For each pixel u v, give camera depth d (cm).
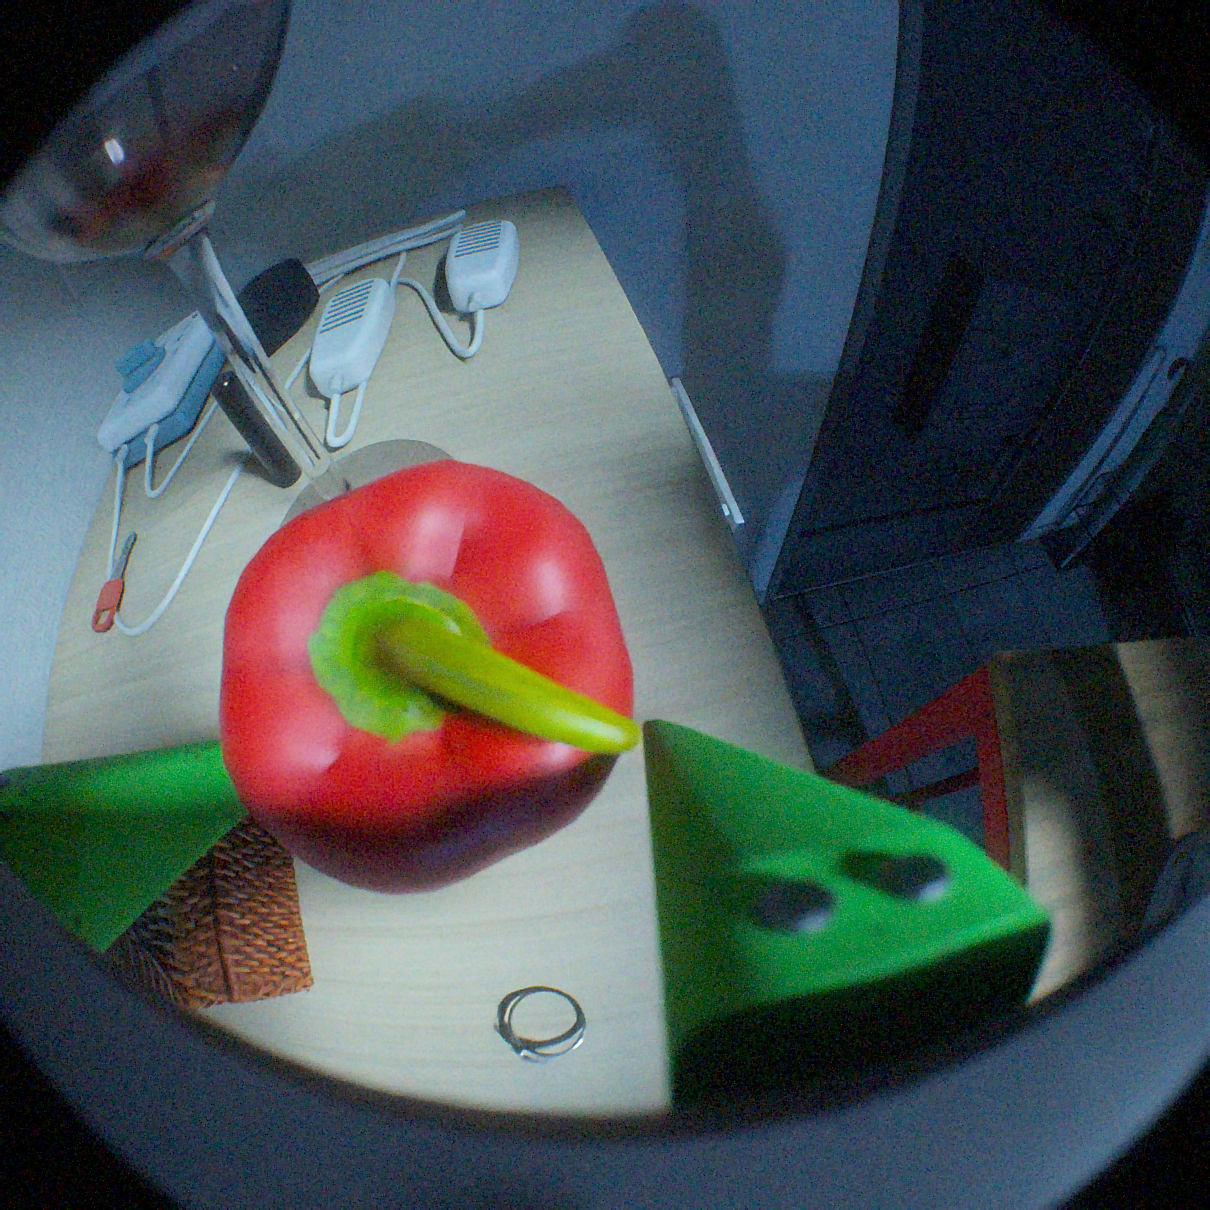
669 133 30.9
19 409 12.3
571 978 10.5
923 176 44.5
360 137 24.8
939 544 123.3
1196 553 95.5
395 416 19.5
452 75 22.2
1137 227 37.0
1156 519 117.4
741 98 27.6
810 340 55.3
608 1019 9.9
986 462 111.8
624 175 34.5
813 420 68.4
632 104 27.9
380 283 22.0
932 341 71.6
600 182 34.8
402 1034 9.6
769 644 14.0
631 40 21.8
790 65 23.8
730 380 59.7
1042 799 18.1
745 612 14.5
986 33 16.2
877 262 44.2
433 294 24.3
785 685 13.5
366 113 22.9
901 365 79.4
